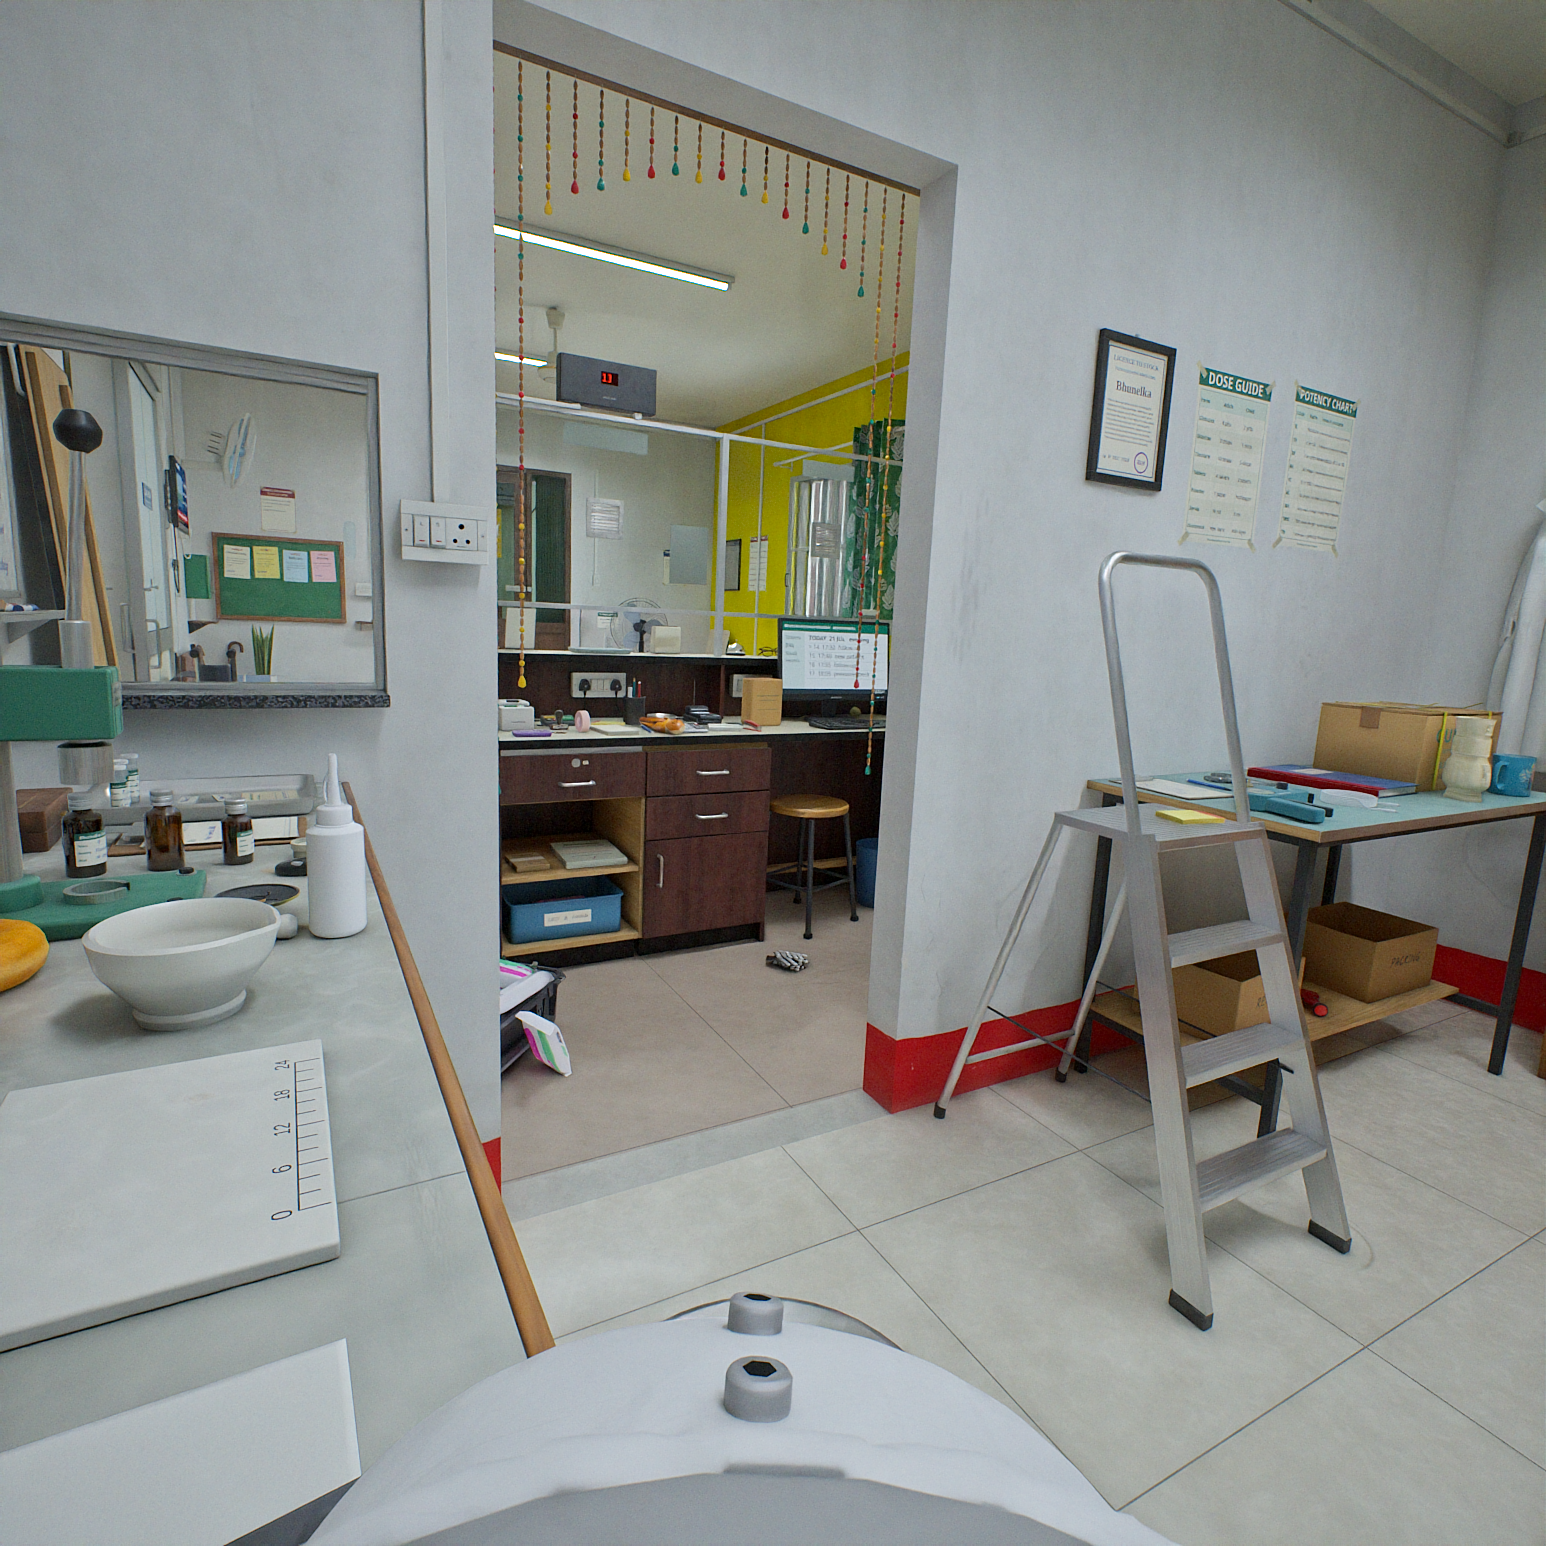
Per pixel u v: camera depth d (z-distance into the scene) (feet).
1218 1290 5.094
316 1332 1.091
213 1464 0.918
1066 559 6.736
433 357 4.378
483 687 4.794
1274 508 7.861
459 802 4.832
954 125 5.645
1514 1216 5.885
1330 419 8.041
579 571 23.407
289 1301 1.137
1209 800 6.525
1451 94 8.131
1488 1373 4.589
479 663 4.764
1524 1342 4.808
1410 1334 4.828
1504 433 8.836
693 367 18.832
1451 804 6.814
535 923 9.120
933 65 5.503
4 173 3.557
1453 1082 7.688
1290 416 7.760
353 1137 1.494
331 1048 1.790
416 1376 1.035
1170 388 6.897
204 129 3.839
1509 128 8.676
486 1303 1.148
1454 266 8.604
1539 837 7.509
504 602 9.625
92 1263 1.148
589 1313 4.723
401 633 4.551
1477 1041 8.524
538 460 22.440
